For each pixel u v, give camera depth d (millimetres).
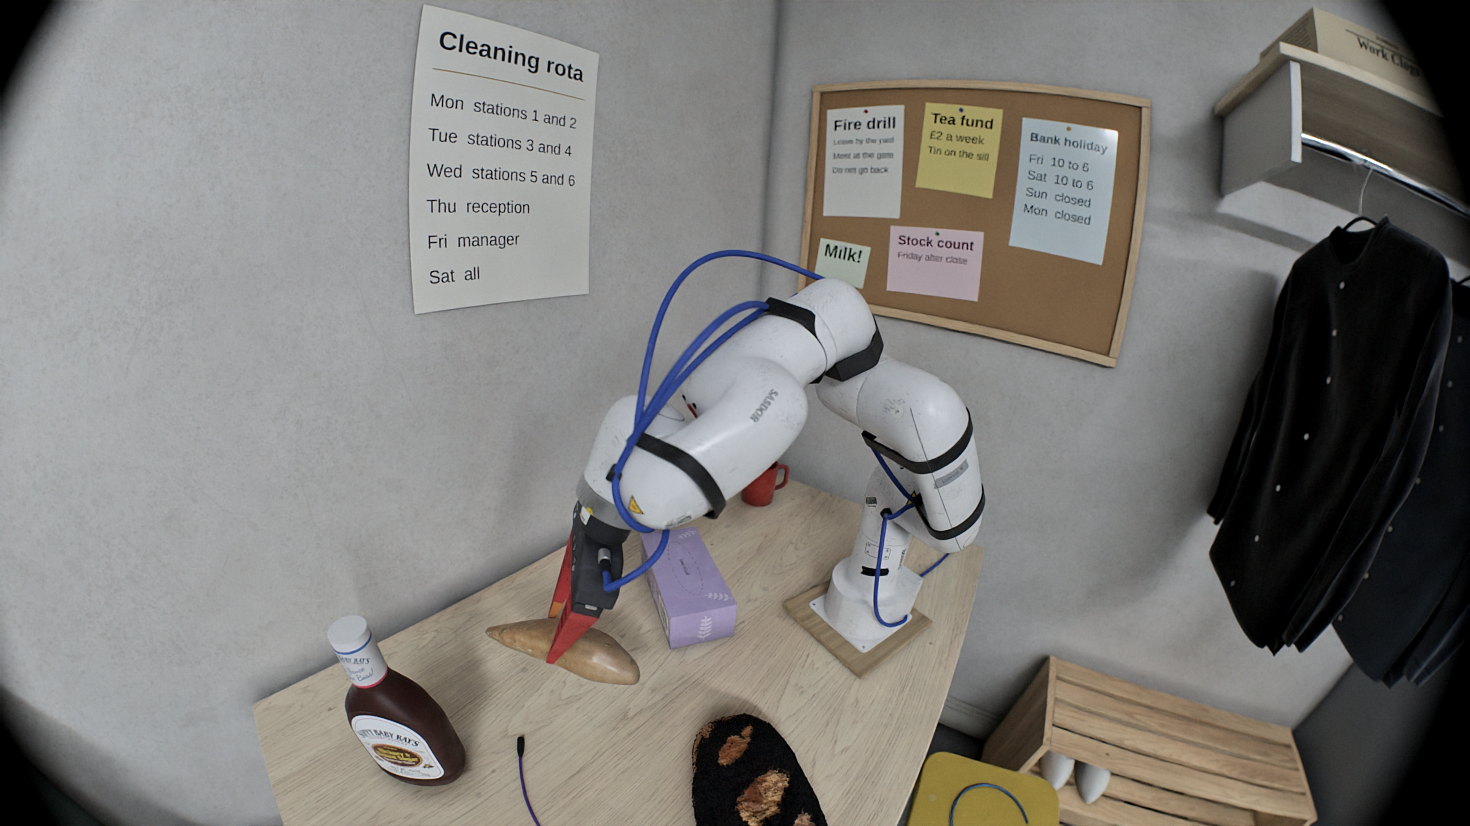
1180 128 480
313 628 441
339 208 379
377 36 327
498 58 458
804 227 1028
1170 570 675
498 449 662
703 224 916
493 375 624
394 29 339
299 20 249
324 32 278
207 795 264
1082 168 628
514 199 562
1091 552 795
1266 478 419
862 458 1114
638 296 826
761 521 934
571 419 773
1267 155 301
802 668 575
